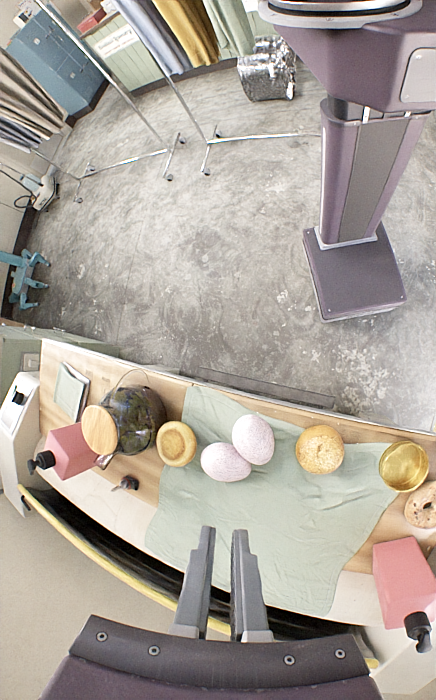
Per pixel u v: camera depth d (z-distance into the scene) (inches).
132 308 62.60
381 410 42.49
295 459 13.59
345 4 2.18
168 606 12.08
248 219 51.79
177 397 16.27
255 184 51.09
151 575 16.18
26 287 72.29
